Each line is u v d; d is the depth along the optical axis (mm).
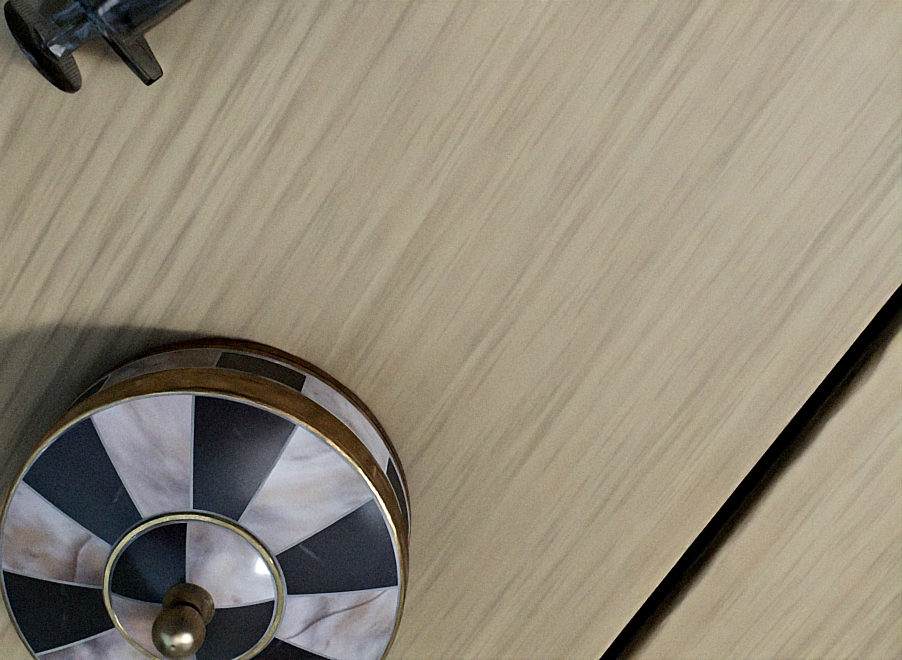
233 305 241
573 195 232
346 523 227
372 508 228
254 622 229
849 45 222
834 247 233
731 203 231
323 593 230
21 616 238
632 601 259
